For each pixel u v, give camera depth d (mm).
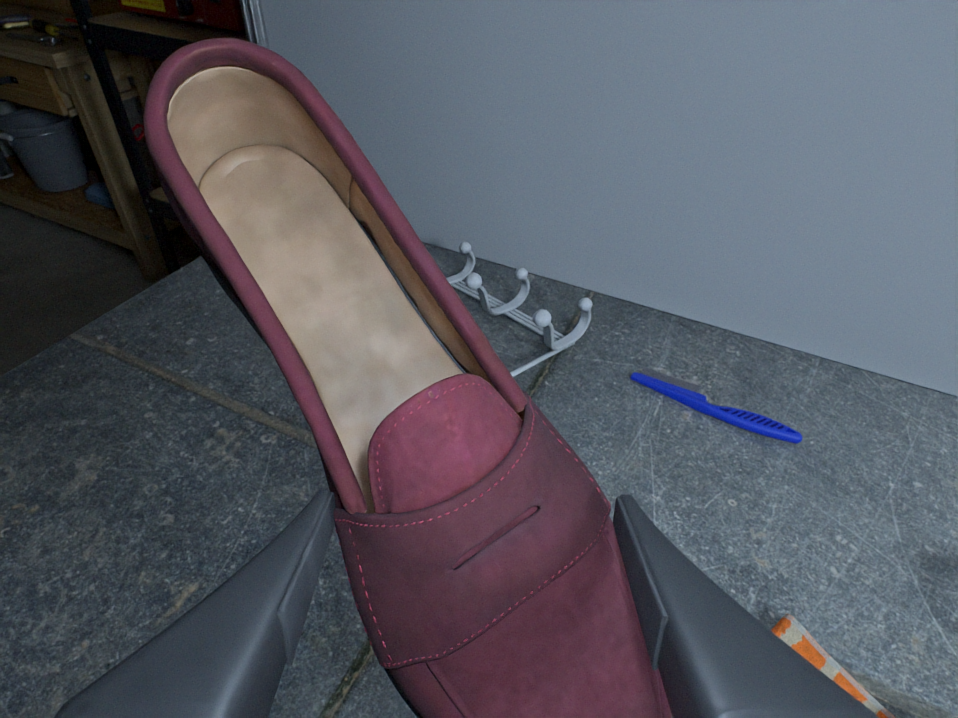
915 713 415
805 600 477
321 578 476
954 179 553
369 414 194
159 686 106
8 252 2177
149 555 486
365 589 161
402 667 158
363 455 191
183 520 512
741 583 486
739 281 706
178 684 106
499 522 145
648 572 138
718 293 727
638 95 634
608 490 553
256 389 638
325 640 439
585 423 618
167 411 609
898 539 524
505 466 148
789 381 680
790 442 608
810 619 465
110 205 2041
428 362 201
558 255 798
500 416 155
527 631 151
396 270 206
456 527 143
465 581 146
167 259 1611
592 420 622
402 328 201
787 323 710
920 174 563
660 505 542
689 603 128
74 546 489
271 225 202
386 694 412
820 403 654
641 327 749
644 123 648
